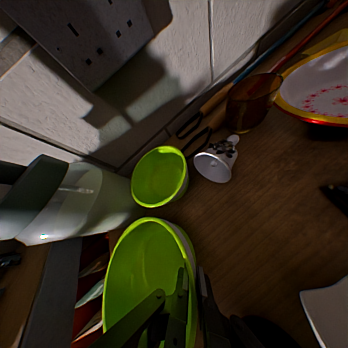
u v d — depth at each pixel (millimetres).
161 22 160
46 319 133
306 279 100
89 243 469
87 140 205
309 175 135
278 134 178
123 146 257
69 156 204
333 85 170
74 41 110
